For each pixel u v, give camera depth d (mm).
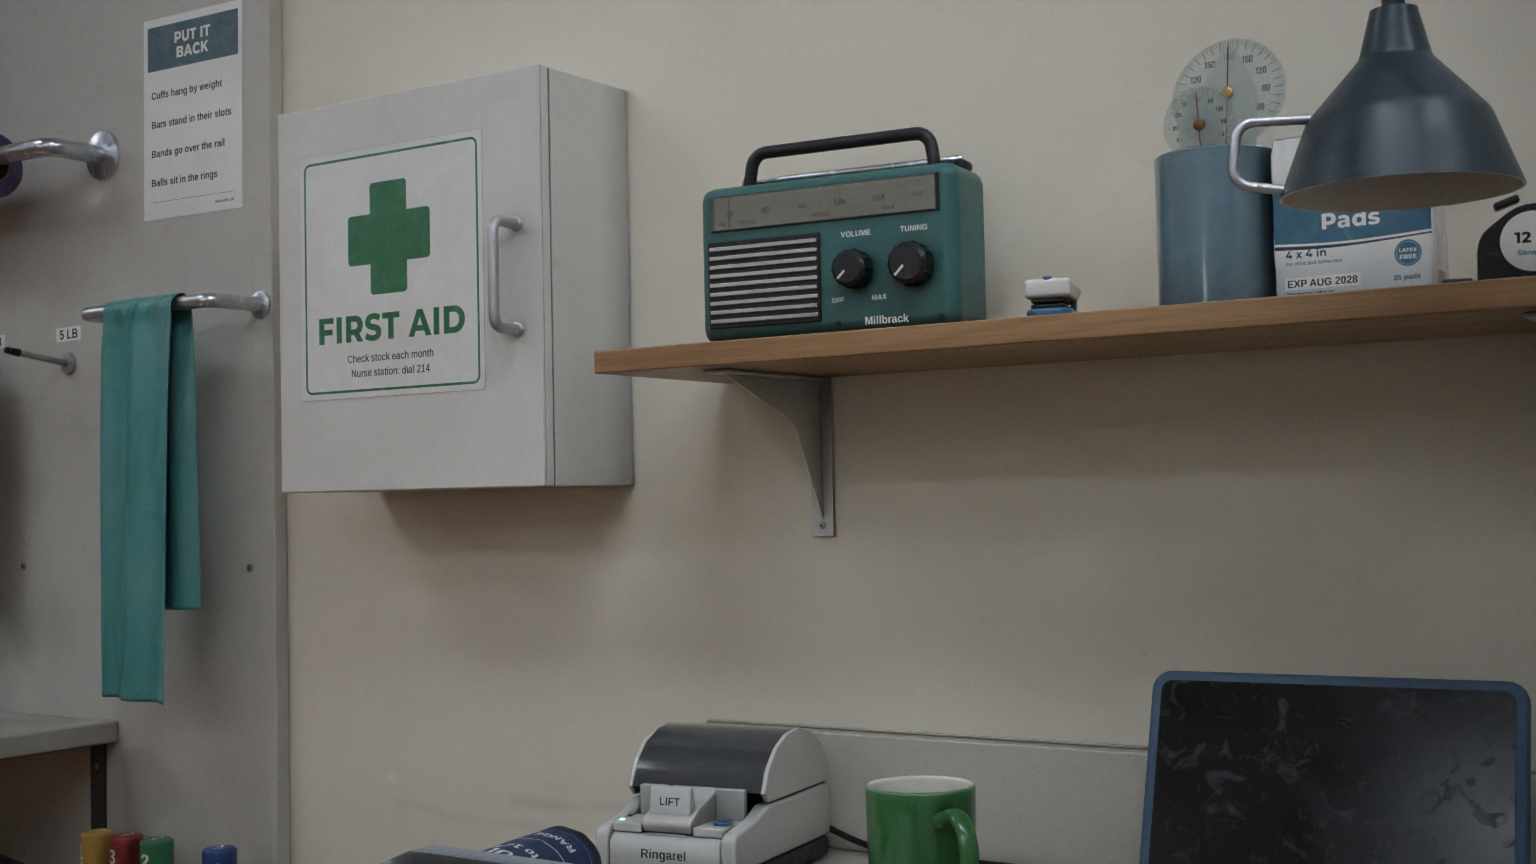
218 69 1980
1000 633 1460
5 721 2066
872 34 1539
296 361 1736
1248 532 1348
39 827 2131
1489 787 1150
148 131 2045
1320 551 1318
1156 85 1396
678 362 1400
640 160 1675
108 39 2090
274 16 1943
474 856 826
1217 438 1363
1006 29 1468
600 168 1644
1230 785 1231
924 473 1502
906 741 1481
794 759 1423
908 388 1512
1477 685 1177
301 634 1916
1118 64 1414
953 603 1484
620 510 1680
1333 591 1312
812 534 1562
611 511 1686
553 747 1719
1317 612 1318
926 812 1228
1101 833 1385
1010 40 1466
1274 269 1234
